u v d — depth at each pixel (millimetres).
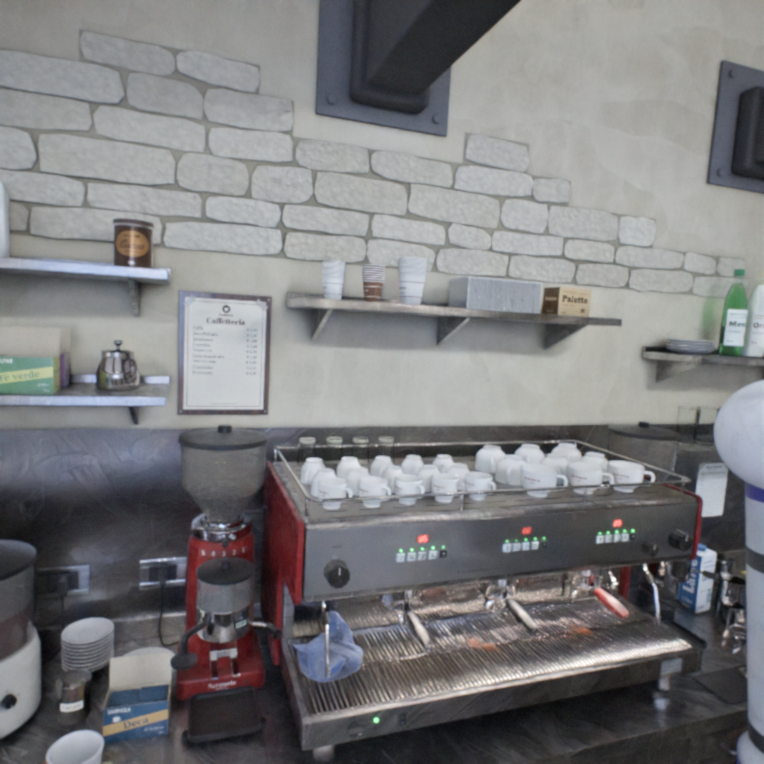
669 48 1860
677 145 1920
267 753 1151
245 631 1219
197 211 1451
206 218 1463
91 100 1339
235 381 1535
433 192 1647
